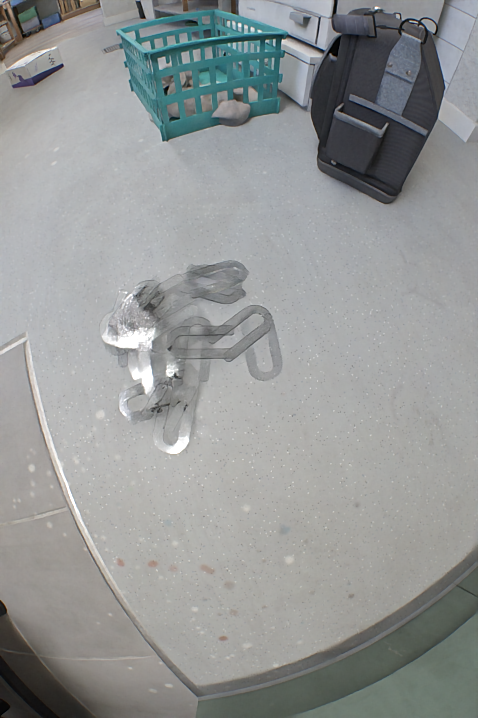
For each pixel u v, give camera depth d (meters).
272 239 0.511
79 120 0.698
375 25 0.232
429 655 0.139
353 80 0.351
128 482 0.375
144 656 0.259
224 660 0.263
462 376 0.422
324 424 0.404
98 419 0.406
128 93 0.744
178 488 0.374
